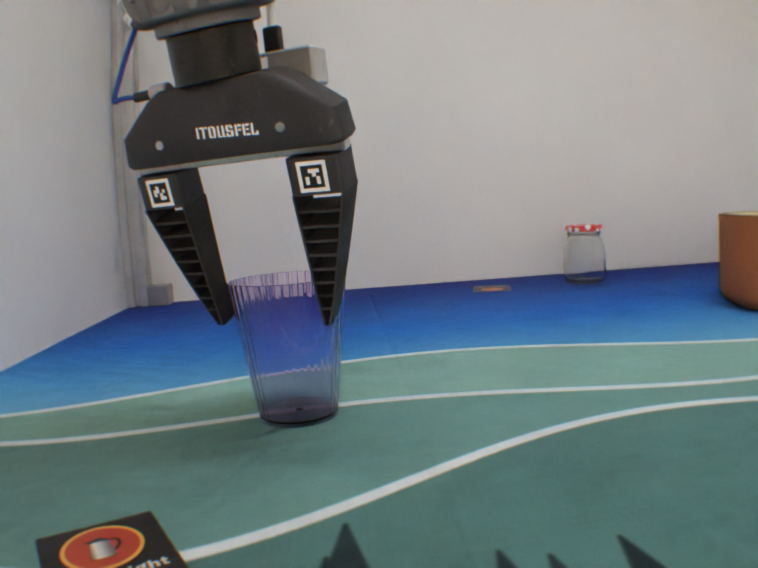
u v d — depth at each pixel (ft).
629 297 2.673
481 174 3.572
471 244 3.618
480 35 3.465
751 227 2.061
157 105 1.072
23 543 0.778
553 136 3.584
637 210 3.696
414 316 2.567
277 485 1.013
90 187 2.858
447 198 3.570
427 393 1.496
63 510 0.899
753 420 1.096
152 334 2.482
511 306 2.656
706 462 0.947
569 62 3.536
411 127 3.498
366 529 0.850
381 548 0.795
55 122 2.439
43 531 0.821
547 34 3.502
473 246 3.621
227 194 3.443
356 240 3.550
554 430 1.184
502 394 1.445
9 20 1.956
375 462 1.095
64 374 1.834
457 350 1.921
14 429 1.295
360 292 3.414
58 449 1.177
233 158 1.127
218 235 3.467
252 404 1.479
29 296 2.159
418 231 3.578
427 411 1.362
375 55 3.424
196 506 0.934
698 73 3.625
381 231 3.557
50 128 2.388
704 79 3.634
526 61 3.511
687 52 3.600
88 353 2.148
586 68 3.551
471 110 3.518
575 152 3.610
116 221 3.228
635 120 3.622
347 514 0.900
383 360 1.854
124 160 3.260
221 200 3.444
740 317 2.054
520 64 3.510
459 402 1.410
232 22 0.982
